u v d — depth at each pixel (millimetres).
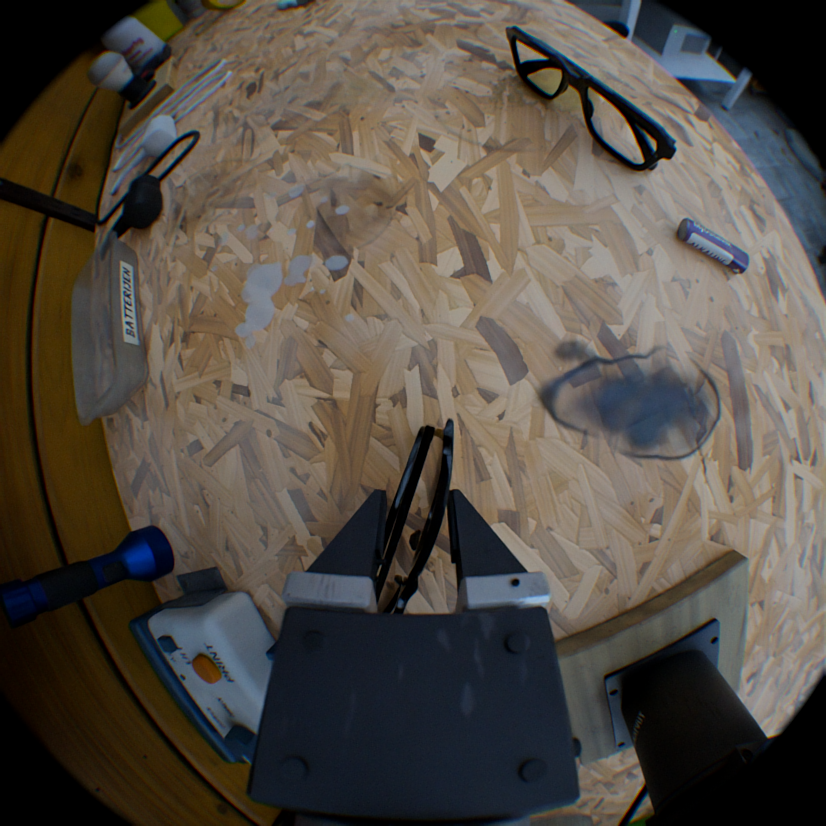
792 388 115
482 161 159
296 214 187
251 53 207
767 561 119
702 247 123
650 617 128
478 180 161
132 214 197
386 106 172
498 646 71
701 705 74
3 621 83
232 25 225
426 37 162
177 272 214
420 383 171
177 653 163
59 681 101
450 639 74
